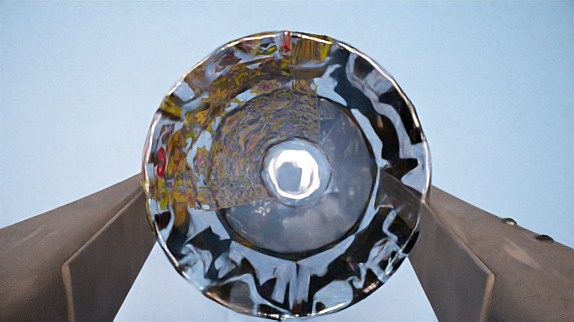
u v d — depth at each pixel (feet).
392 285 1.198
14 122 1.192
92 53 1.253
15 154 1.175
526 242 0.318
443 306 0.351
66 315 0.282
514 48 1.387
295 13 1.340
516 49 1.387
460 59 1.361
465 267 0.312
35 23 1.255
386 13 1.370
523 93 1.357
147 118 1.229
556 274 0.270
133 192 0.414
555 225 1.278
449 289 0.340
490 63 1.368
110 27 1.274
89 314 0.308
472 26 1.389
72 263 0.282
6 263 0.266
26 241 0.297
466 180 1.281
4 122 1.189
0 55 1.226
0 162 1.167
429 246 0.388
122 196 0.397
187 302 1.139
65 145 1.192
